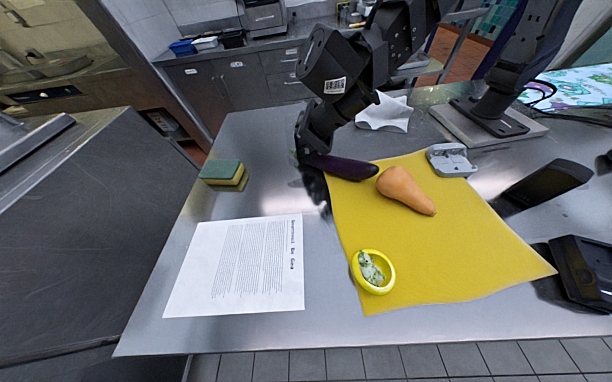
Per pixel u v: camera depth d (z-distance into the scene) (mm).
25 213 315
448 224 288
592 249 220
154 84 1314
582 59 1965
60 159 372
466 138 388
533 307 214
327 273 264
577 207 282
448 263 253
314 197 354
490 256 252
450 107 460
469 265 248
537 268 237
